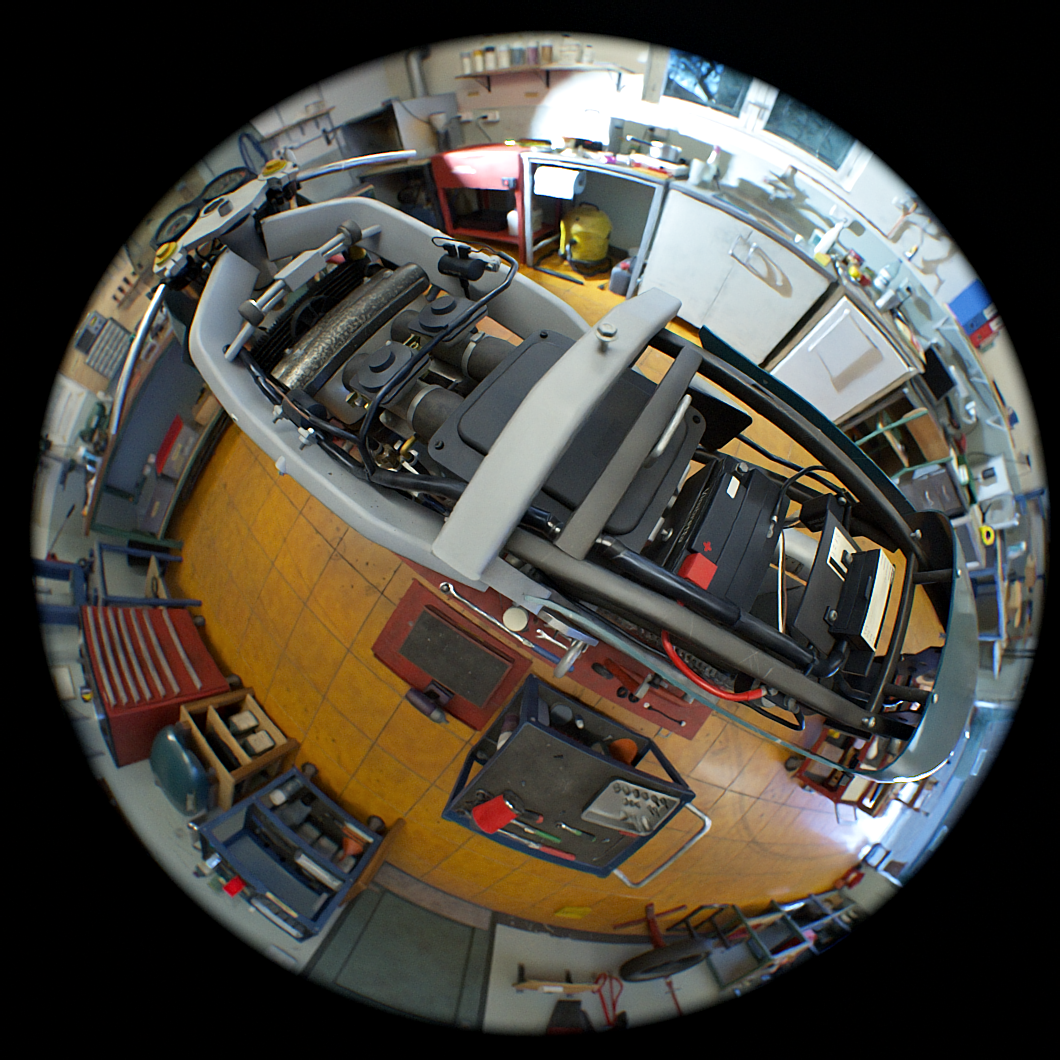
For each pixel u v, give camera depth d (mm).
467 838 919
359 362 289
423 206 1246
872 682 277
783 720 184
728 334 1206
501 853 902
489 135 728
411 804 952
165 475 924
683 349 213
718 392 261
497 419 245
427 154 764
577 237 1243
